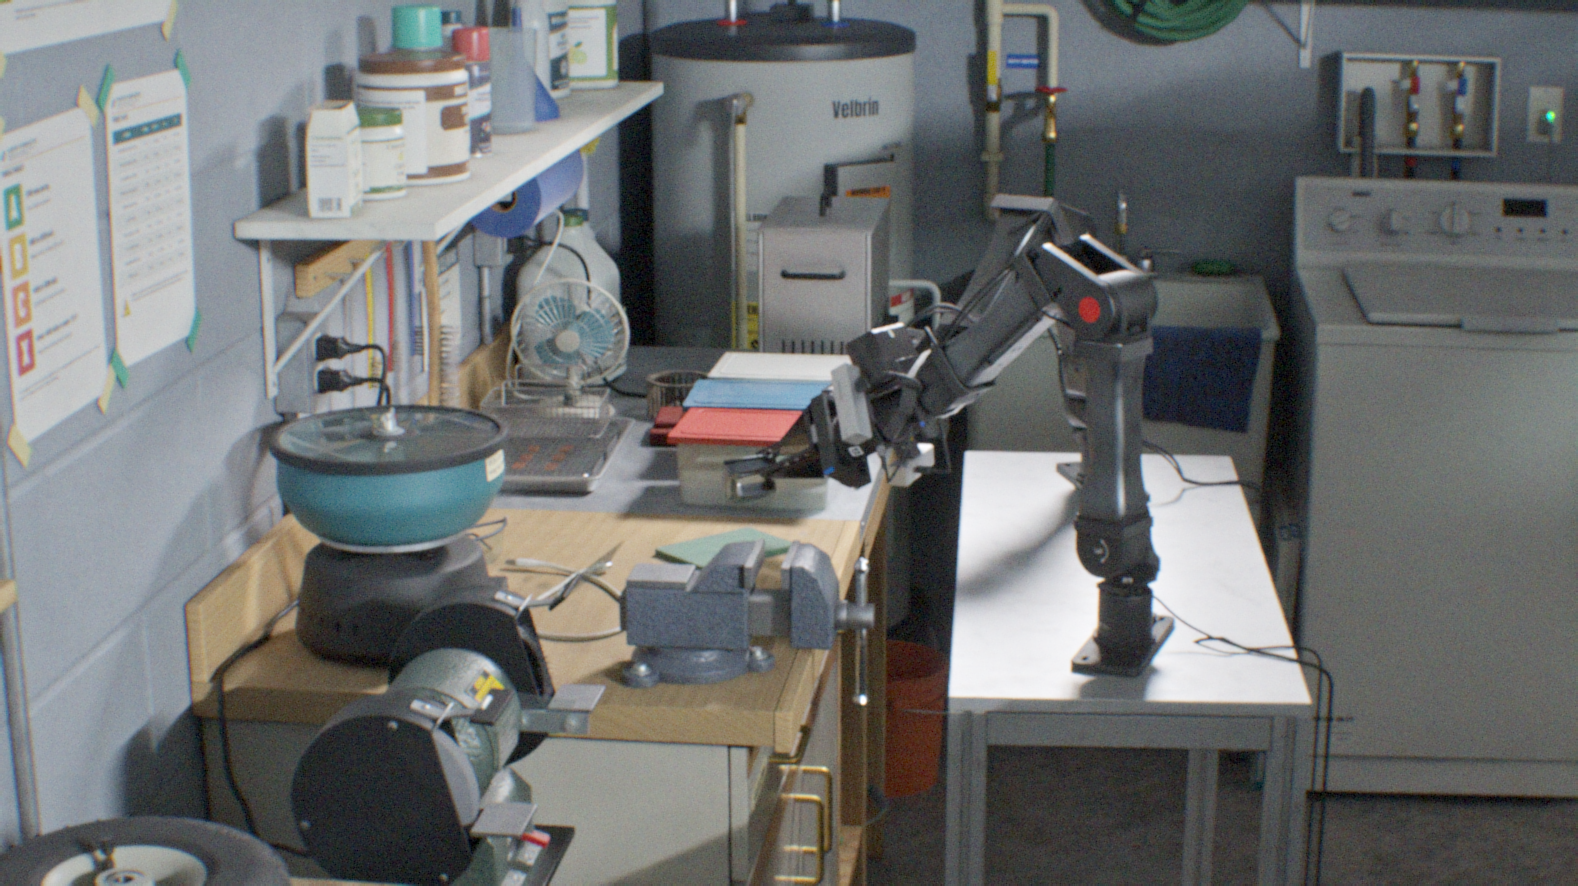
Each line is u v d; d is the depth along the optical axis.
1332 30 4.910
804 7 4.818
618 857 2.599
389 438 2.649
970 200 5.092
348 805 2.155
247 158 2.733
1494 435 4.305
